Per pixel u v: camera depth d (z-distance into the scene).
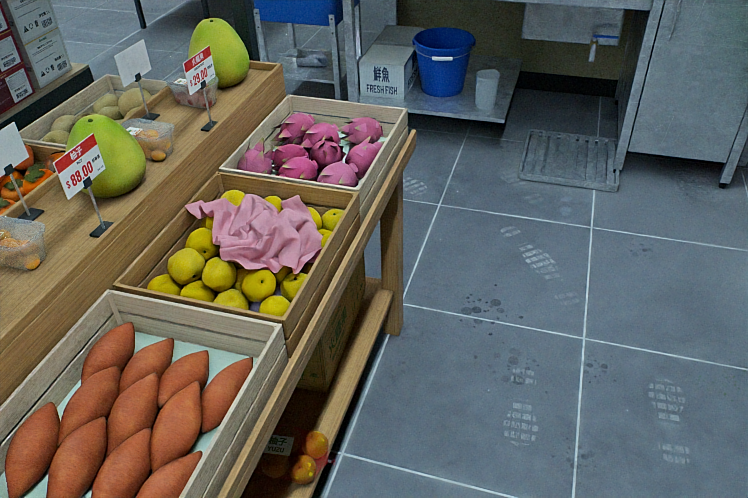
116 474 0.868
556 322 2.119
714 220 2.530
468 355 2.017
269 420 1.000
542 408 1.852
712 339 2.041
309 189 1.364
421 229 2.538
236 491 0.920
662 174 2.800
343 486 1.676
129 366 1.014
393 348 2.049
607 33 2.615
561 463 1.711
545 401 1.871
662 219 2.545
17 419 0.956
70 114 1.740
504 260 2.375
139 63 1.415
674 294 2.207
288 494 1.448
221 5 4.762
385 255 1.888
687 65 2.440
